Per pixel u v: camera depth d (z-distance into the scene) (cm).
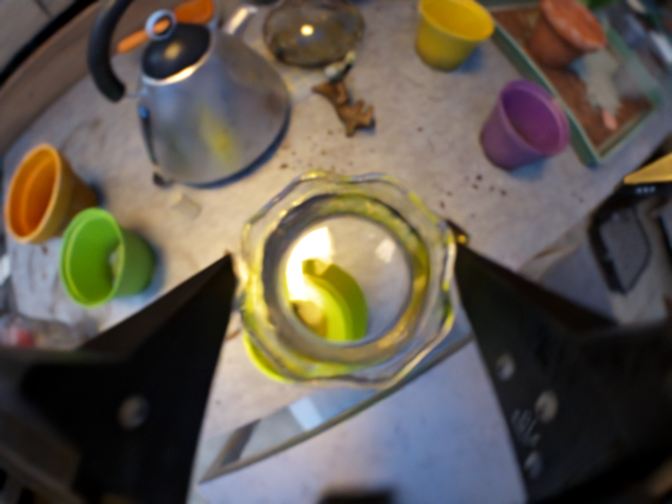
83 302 29.5
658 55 57.6
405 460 36.1
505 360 7.0
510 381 6.9
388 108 45.2
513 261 42.9
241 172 42.7
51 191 36.0
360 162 43.7
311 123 44.2
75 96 43.6
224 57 28.6
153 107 28.4
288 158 43.3
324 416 88.9
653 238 140.0
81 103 43.4
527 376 6.2
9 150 41.3
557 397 5.1
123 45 39.0
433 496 35.3
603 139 46.8
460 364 38.3
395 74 46.3
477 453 36.5
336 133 44.2
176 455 5.8
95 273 35.6
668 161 5.0
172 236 41.0
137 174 42.0
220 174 38.3
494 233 43.3
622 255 123.8
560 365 5.1
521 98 38.9
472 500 35.3
